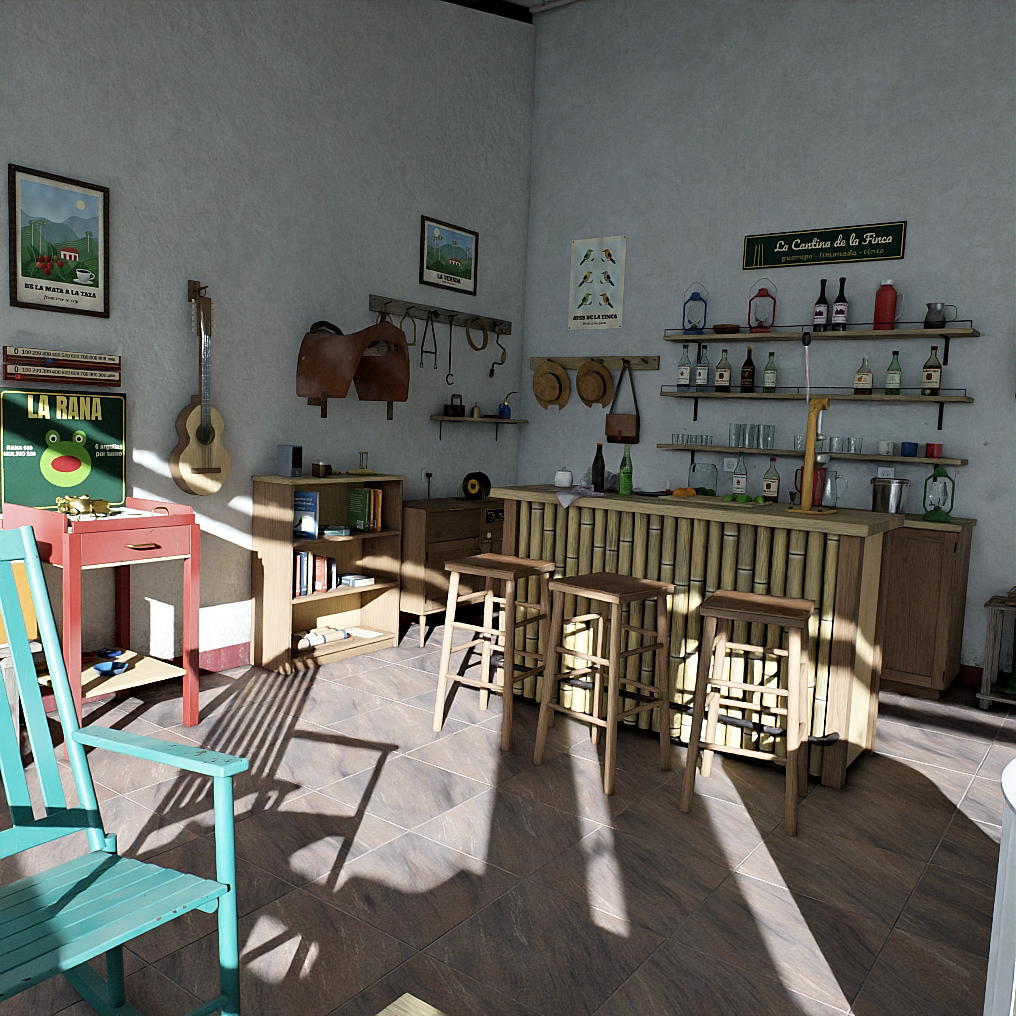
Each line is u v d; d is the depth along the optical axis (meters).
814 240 4.993
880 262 4.812
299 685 4.225
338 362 4.336
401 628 5.445
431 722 3.789
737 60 5.225
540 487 4.199
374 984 2.029
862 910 2.433
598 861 2.645
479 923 2.293
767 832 2.883
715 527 3.503
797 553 3.309
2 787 2.978
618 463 5.841
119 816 2.804
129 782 3.060
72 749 1.862
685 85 5.426
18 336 3.486
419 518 4.909
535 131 6.094
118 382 3.784
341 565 4.996
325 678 4.355
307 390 4.432
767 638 3.409
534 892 2.455
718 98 5.306
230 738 3.508
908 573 4.405
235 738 3.511
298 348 4.623
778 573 3.361
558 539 3.947
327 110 4.636
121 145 3.754
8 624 1.864
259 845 2.656
